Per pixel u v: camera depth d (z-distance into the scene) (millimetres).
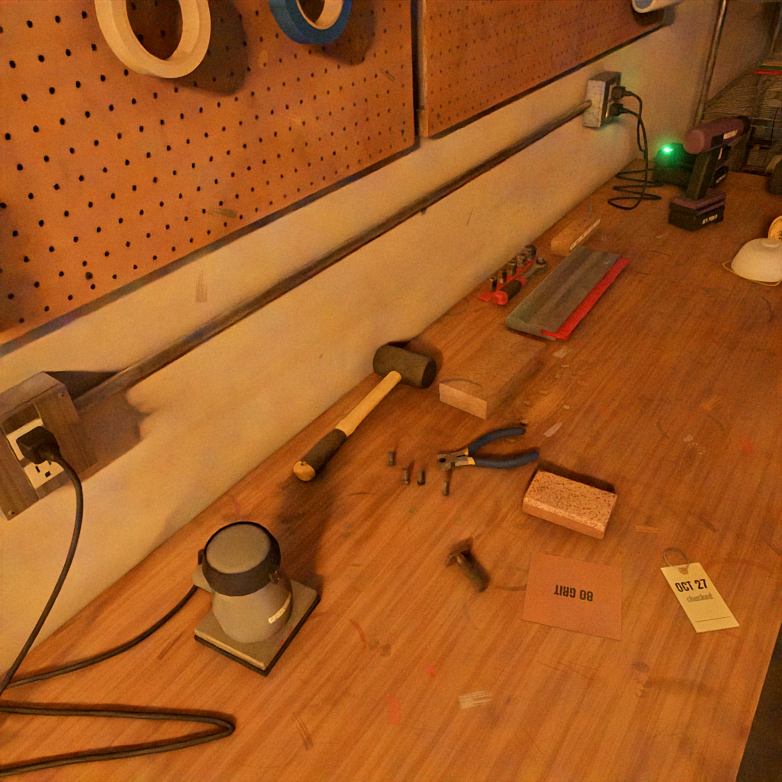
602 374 1136
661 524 865
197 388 852
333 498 934
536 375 1144
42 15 542
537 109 1385
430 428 1045
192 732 679
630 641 734
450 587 804
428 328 1287
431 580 813
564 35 1319
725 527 855
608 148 1811
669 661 713
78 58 576
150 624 784
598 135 1718
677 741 646
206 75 685
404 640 750
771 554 818
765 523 857
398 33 909
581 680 701
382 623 769
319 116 837
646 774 624
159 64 591
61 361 684
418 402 1101
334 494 940
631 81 1789
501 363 1113
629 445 989
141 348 761
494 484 939
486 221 1360
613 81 1563
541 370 1155
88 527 781
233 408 920
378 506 917
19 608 739
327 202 941
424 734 665
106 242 654
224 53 694
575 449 989
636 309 1303
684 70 2158
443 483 916
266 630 725
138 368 747
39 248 602
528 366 1123
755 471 933
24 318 611
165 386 808
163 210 695
